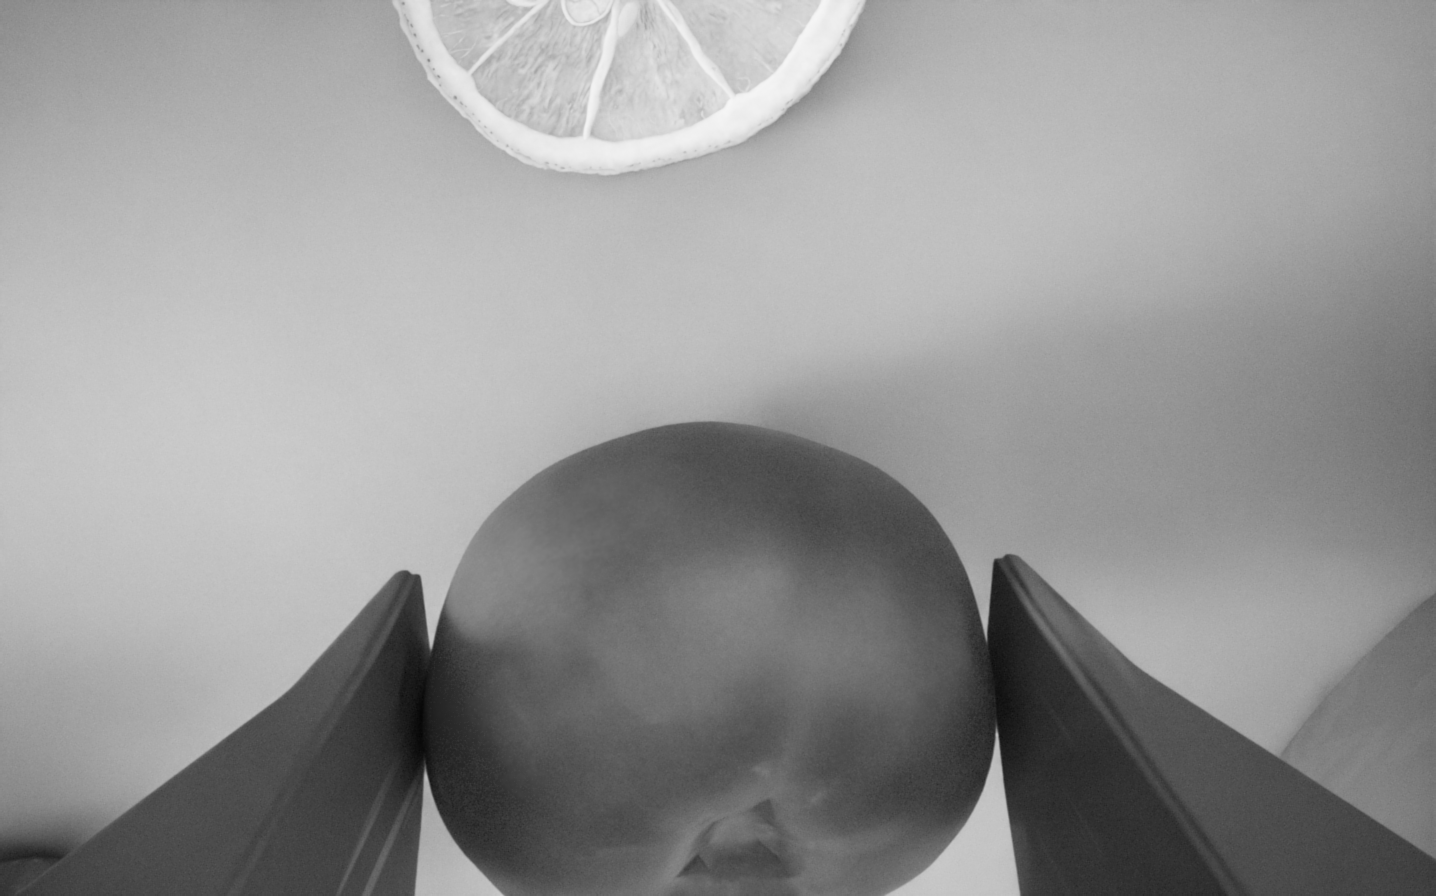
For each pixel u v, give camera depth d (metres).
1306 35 0.131
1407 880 0.074
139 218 0.122
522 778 0.108
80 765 0.168
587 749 0.106
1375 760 0.173
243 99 0.117
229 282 0.129
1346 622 0.199
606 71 0.119
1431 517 0.187
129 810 0.088
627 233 0.134
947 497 0.164
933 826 0.117
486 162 0.126
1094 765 0.101
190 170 0.120
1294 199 0.145
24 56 0.109
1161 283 0.149
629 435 0.130
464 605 0.116
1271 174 0.142
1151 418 0.162
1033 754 0.118
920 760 0.111
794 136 0.130
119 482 0.141
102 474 0.140
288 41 0.114
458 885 0.199
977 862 0.221
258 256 0.127
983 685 0.119
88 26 0.109
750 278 0.140
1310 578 0.189
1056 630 0.114
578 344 0.141
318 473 0.145
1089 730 0.103
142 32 0.111
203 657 0.160
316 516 0.149
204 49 0.113
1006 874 0.225
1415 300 0.158
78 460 0.138
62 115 0.114
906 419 0.155
